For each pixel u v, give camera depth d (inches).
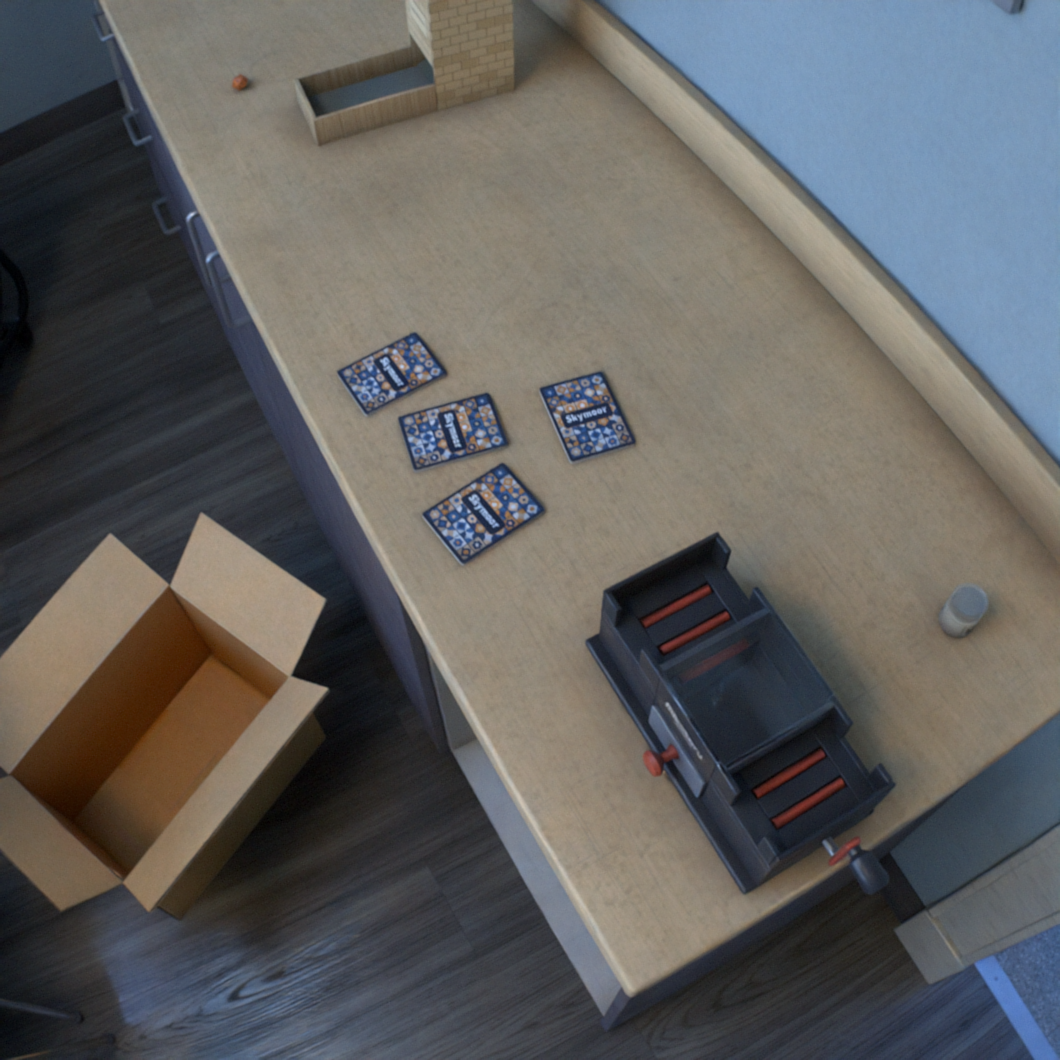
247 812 64.80
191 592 63.57
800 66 37.75
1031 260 31.76
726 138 43.30
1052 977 60.94
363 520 36.95
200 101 49.10
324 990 61.78
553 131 47.05
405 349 40.38
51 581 75.88
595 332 40.92
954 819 52.68
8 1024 59.55
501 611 35.12
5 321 89.23
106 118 103.86
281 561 76.63
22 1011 55.48
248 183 45.67
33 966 61.66
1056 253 30.54
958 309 36.42
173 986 61.56
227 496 79.41
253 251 43.44
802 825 28.88
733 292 41.99
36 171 100.00
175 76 50.41
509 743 32.89
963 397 37.03
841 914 63.86
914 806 31.65
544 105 48.06
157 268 91.66
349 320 41.36
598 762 32.57
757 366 40.10
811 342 40.72
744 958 62.68
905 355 39.19
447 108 48.03
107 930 63.19
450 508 36.87
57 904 50.37
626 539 36.41
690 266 42.69
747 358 40.29
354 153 46.48
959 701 33.35
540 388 39.39
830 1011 60.79
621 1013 50.41
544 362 40.20
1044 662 33.96
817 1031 60.20
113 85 101.70
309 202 44.88
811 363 40.20
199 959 62.51
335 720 70.66
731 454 38.11
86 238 94.18
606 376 39.85
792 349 40.53
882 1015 60.49
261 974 62.18
